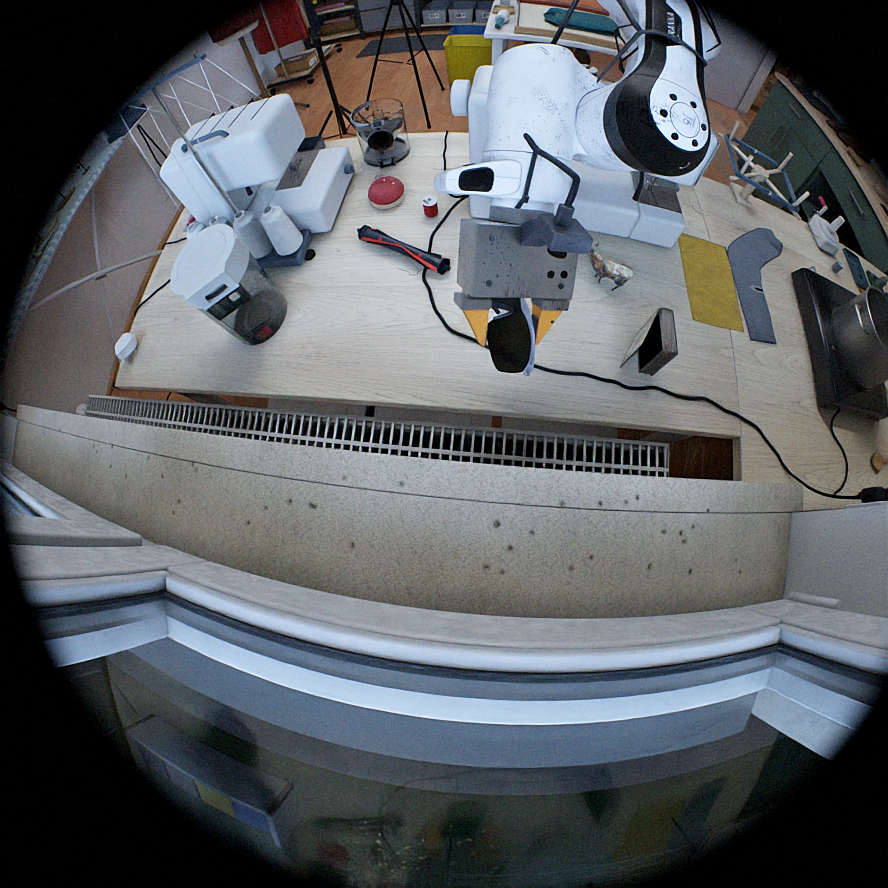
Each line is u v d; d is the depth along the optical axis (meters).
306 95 1.846
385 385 0.602
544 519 0.391
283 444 0.407
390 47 1.990
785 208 1.327
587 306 0.630
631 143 0.227
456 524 0.390
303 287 0.641
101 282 1.047
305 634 0.236
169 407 0.648
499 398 0.597
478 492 0.397
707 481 0.397
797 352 0.620
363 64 1.929
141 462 0.402
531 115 0.255
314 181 0.598
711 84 1.736
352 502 0.395
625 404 0.596
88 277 0.908
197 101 1.286
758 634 0.231
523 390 0.600
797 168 1.107
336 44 1.923
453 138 0.723
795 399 0.599
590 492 0.396
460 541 0.387
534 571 0.381
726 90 1.725
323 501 0.395
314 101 1.816
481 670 0.232
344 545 0.386
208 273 0.418
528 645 0.247
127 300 1.406
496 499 0.395
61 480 0.393
